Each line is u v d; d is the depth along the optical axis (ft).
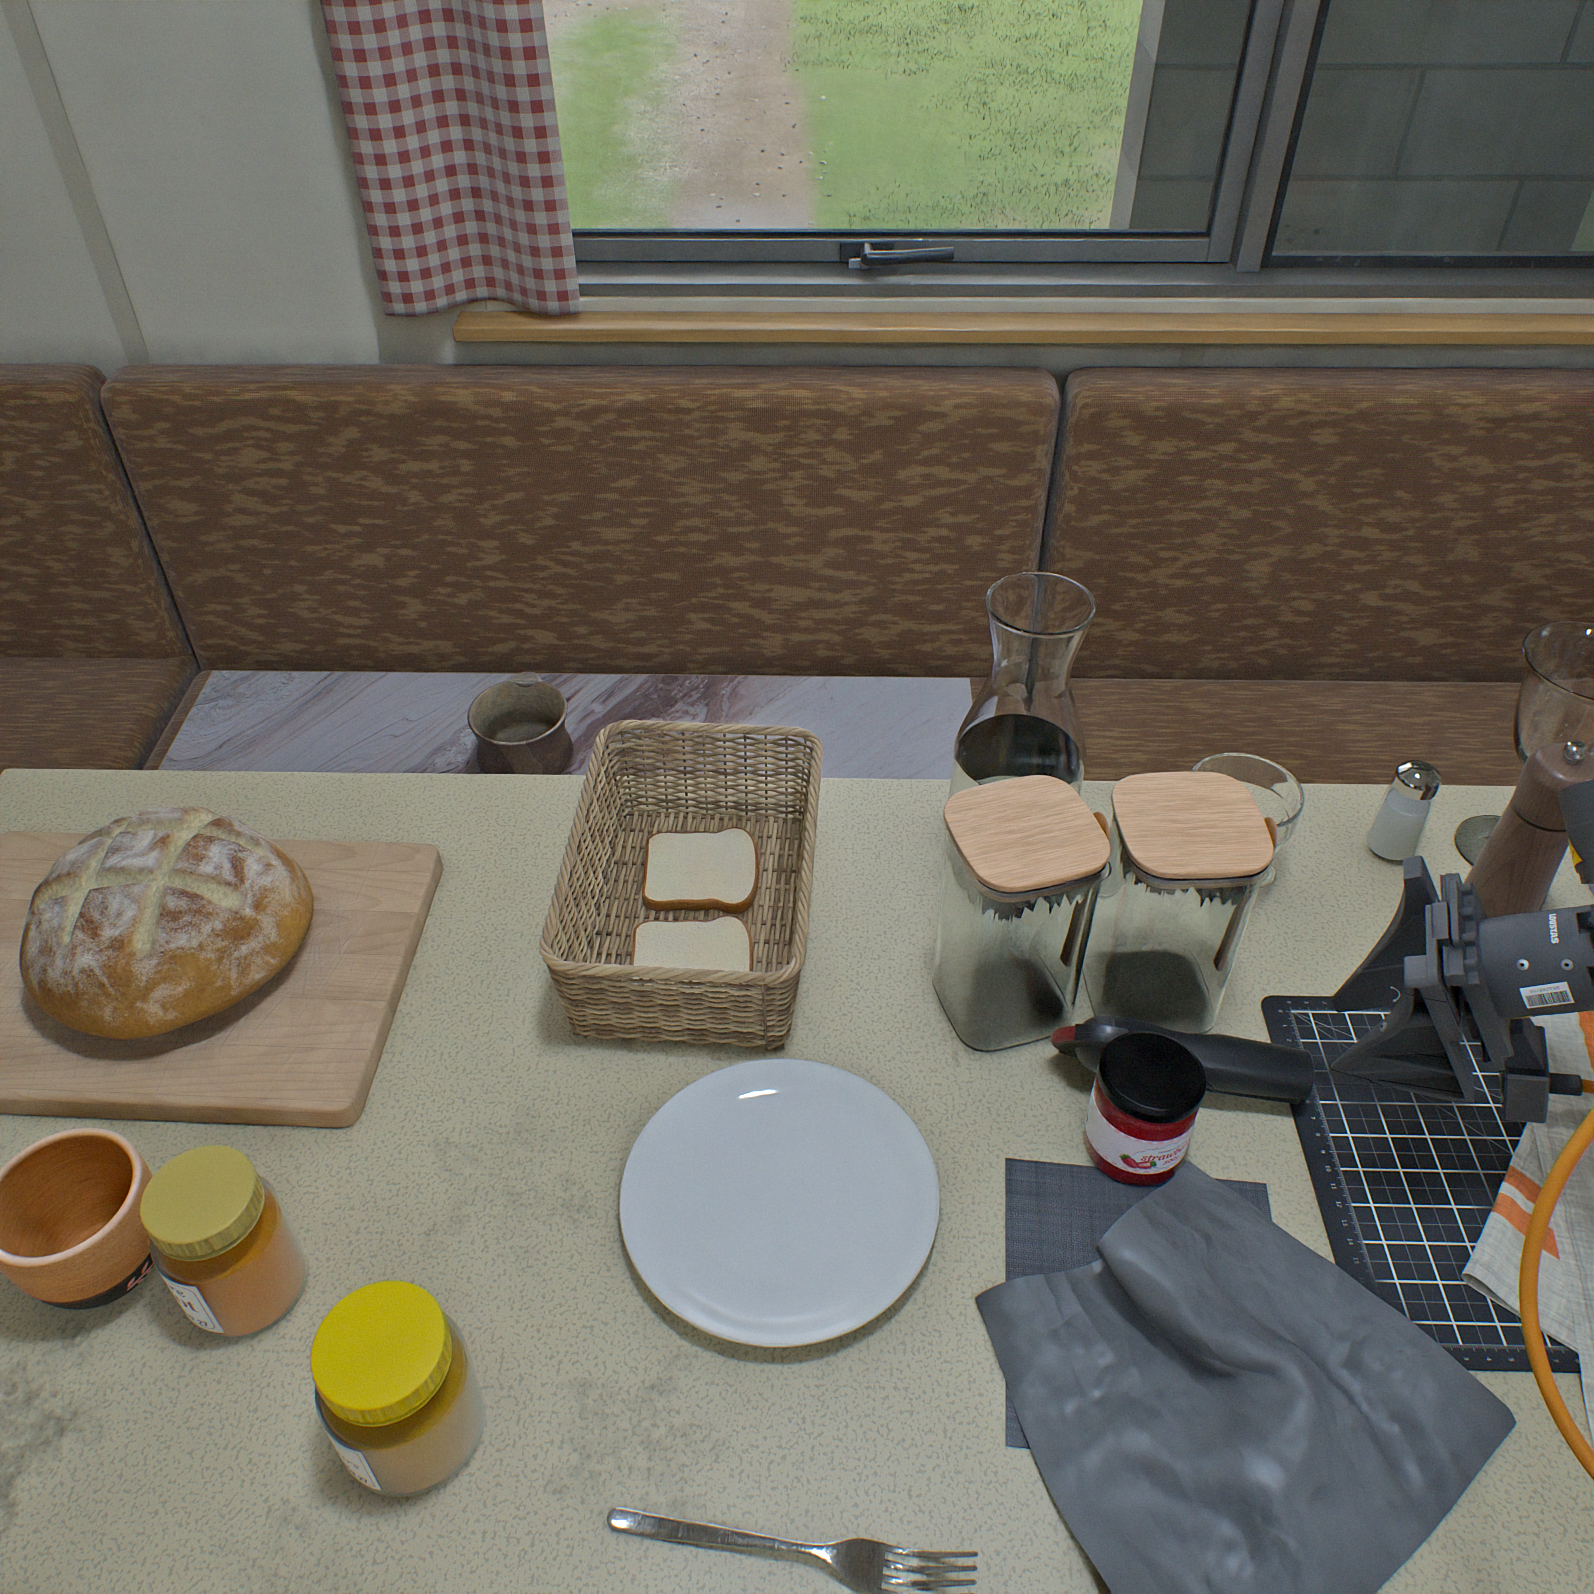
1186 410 4.923
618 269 5.037
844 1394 2.532
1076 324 4.859
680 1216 2.777
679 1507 2.388
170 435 5.103
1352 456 5.025
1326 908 3.421
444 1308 2.663
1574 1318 2.604
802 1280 2.677
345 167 4.701
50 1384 2.560
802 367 5.053
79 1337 2.627
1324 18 4.437
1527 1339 1.965
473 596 5.560
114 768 5.311
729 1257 2.715
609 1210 2.817
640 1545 2.344
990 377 4.975
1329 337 4.826
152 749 5.537
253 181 4.742
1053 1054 3.098
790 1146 2.903
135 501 5.403
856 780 3.793
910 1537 2.349
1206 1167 2.879
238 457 5.158
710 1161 2.877
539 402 4.979
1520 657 5.619
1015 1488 2.406
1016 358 5.101
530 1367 2.575
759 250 5.031
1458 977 2.383
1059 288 4.910
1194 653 5.652
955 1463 2.439
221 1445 2.474
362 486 5.228
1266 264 4.981
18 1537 2.363
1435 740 5.347
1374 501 5.149
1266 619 5.527
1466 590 5.406
